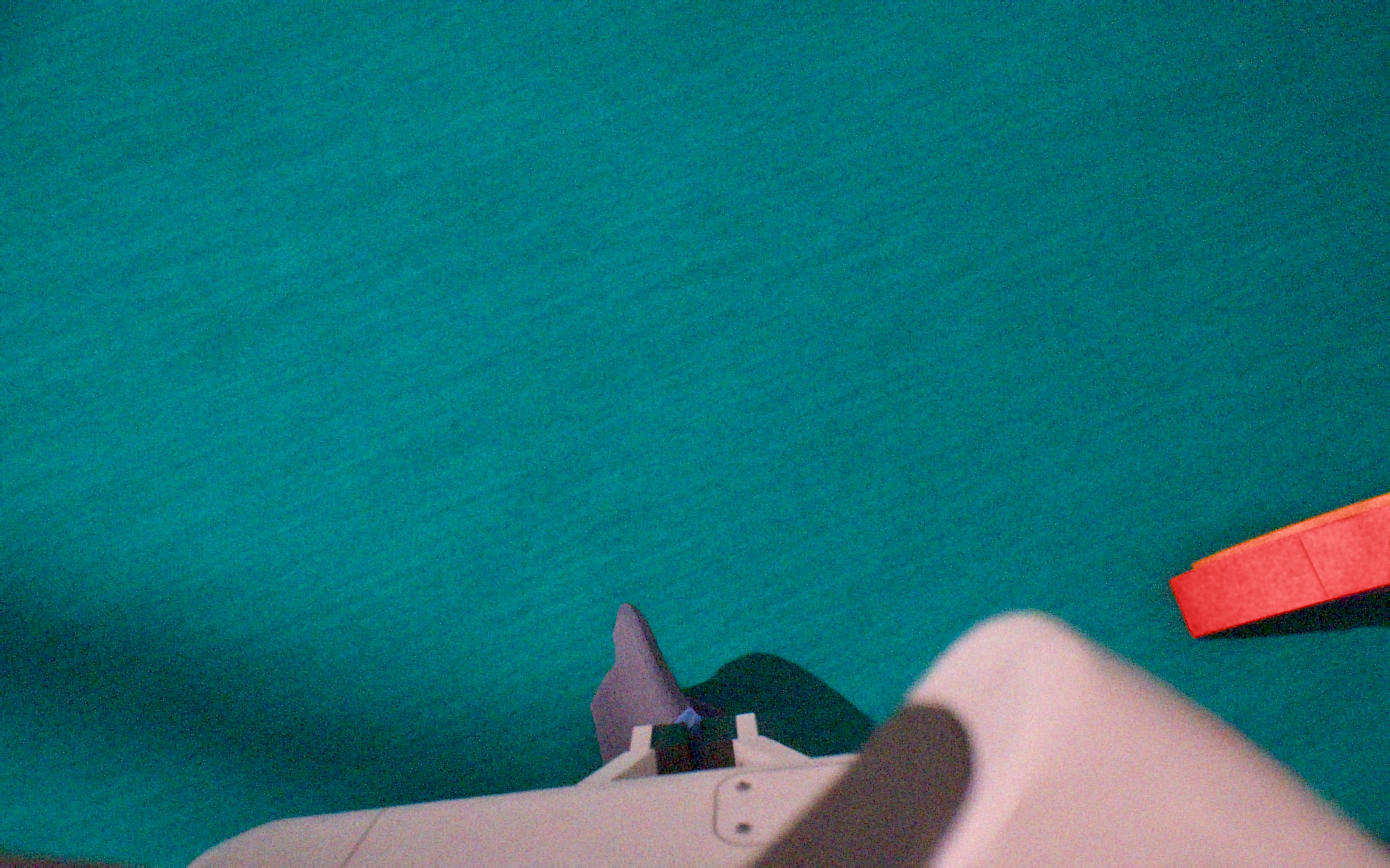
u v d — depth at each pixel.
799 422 0.504
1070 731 0.065
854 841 0.076
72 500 0.520
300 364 0.538
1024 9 0.584
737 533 0.486
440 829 0.180
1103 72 0.564
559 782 0.451
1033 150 0.550
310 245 0.565
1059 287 0.519
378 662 0.477
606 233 0.552
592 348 0.528
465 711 0.466
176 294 0.560
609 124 0.578
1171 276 0.516
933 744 0.074
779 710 0.455
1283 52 0.560
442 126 0.587
